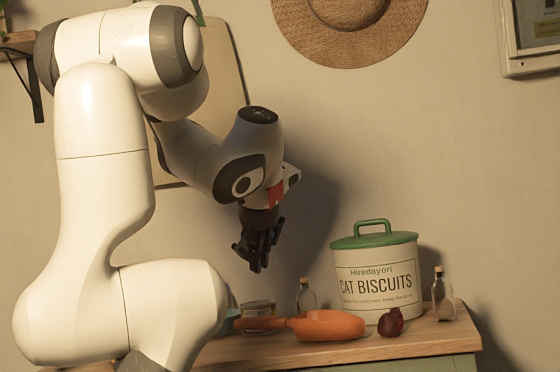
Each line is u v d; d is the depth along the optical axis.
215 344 1.717
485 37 1.892
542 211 1.887
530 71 1.804
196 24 1.111
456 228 1.910
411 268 1.709
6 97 2.034
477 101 1.898
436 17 1.905
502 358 1.905
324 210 1.946
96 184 1.015
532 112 1.884
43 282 1.036
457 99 1.903
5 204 2.041
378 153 1.928
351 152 1.935
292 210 1.955
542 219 1.887
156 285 1.048
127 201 1.026
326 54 1.925
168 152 1.484
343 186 1.939
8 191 2.039
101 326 1.025
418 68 1.912
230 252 1.976
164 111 1.272
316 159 1.946
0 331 2.050
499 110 1.893
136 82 1.096
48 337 1.017
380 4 1.854
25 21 2.023
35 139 2.028
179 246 1.991
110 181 1.017
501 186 1.896
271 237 1.655
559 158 1.879
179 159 1.475
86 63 1.045
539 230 1.888
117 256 2.010
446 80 1.905
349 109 1.933
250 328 1.668
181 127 1.474
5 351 2.050
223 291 1.083
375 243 1.677
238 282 1.975
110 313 1.028
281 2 1.929
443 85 1.906
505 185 1.895
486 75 1.894
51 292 1.024
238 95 1.911
